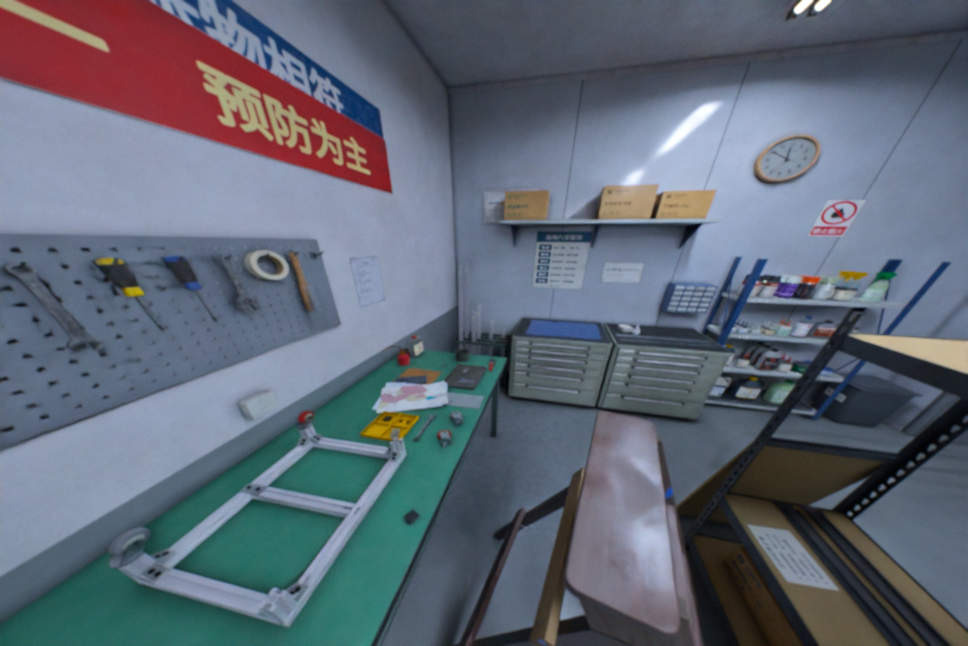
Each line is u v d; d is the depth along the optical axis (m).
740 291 2.001
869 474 0.932
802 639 0.705
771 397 2.300
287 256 0.929
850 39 1.426
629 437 0.647
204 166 0.705
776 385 2.275
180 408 0.725
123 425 0.629
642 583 0.368
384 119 1.334
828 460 0.929
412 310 1.859
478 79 1.806
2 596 0.509
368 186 1.282
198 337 0.725
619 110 1.778
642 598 0.353
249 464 0.874
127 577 0.578
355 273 1.285
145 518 0.687
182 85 0.642
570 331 2.227
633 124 1.796
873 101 1.531
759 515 0.991
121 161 0.574
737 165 1.782
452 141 2.064
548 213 2.159
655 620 0.332
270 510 0.725
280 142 0.873
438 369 1.541
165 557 0.584
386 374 1.476
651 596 0.355
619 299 2.362
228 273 0.749
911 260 1.823
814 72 1.527
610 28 1.369
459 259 2.500
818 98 1.569
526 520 1.107
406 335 1.826
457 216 2.321
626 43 1.470
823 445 0.894
